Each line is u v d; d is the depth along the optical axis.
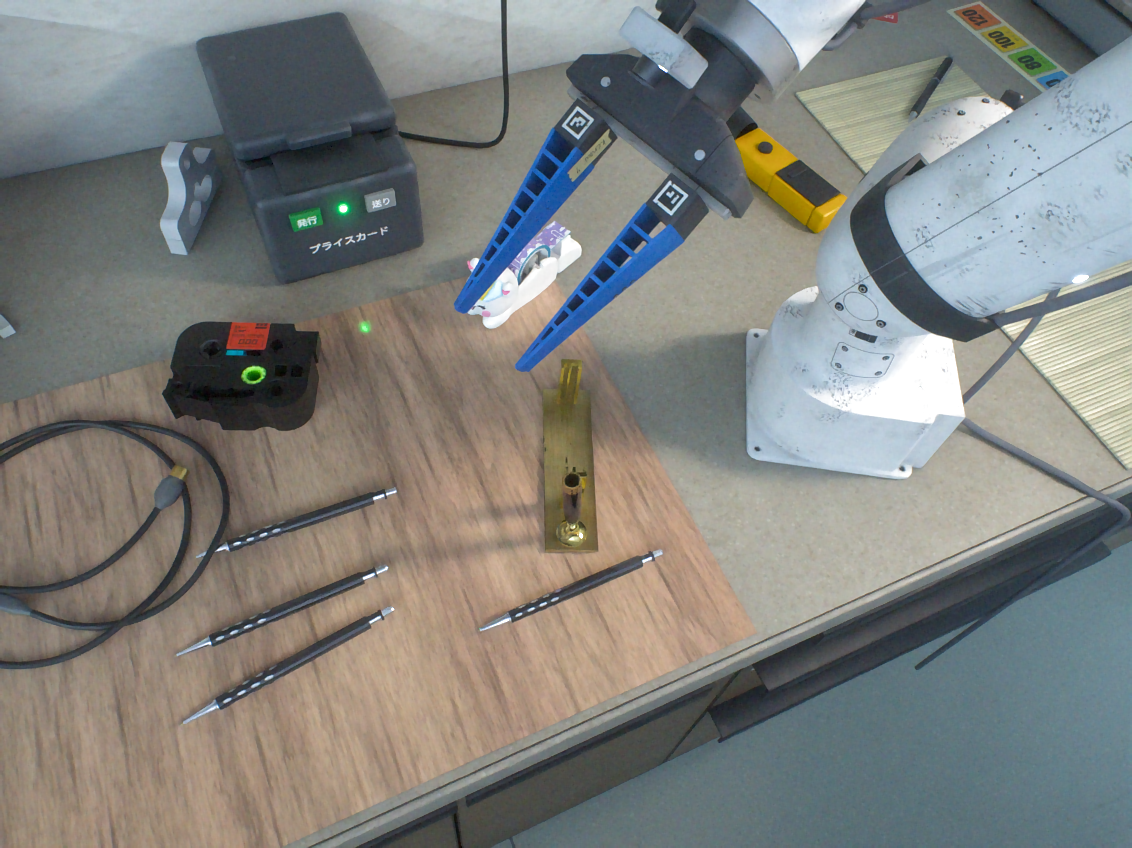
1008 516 0.671
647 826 1.249
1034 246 0.367
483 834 1.019
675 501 0.655
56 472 0.628
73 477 0.627
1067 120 0.334
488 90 0.903
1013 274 0.384
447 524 0.630
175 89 0.784
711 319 0.757
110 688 0.550
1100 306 0.796
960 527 0.663
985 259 0.384
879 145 0.898
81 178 0.789
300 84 0.702
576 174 0.525
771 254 0.806
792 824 1.266
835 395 0.628
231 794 0.523
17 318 0.700
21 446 0.632
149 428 0.649
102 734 0.536
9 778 0.519
